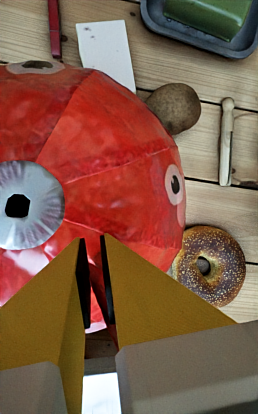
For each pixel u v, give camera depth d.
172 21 0.313
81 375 0.064
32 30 0.299
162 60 0.318
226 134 0.316
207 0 0.277
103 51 0.279
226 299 0.312
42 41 0.301
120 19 0.309
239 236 0.341
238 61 0.329
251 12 0.319
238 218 0.340
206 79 0.325
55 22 0.289
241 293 0.346
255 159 0.338
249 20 0.319
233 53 0.307
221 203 0.336
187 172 0.329
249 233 0.343
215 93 0.327
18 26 0.297
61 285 0.067
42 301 0.061
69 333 0.055
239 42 0.321
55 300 0.060
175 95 0.270
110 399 0.487
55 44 0.291
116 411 0.490
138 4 0.312
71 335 0.057
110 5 0.307
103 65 0.280
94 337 1.059
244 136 0.335
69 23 0.303
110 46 0.280
